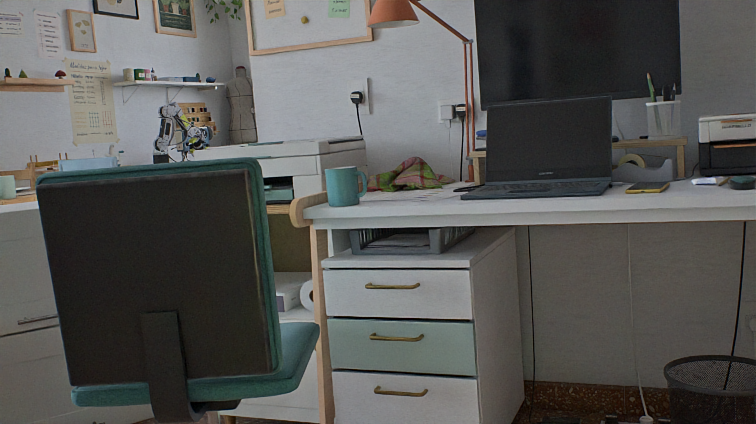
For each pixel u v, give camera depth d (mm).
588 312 2311
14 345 2341
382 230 2201
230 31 6718
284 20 2552
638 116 2179
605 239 2262
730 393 1674
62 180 1410
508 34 2121
